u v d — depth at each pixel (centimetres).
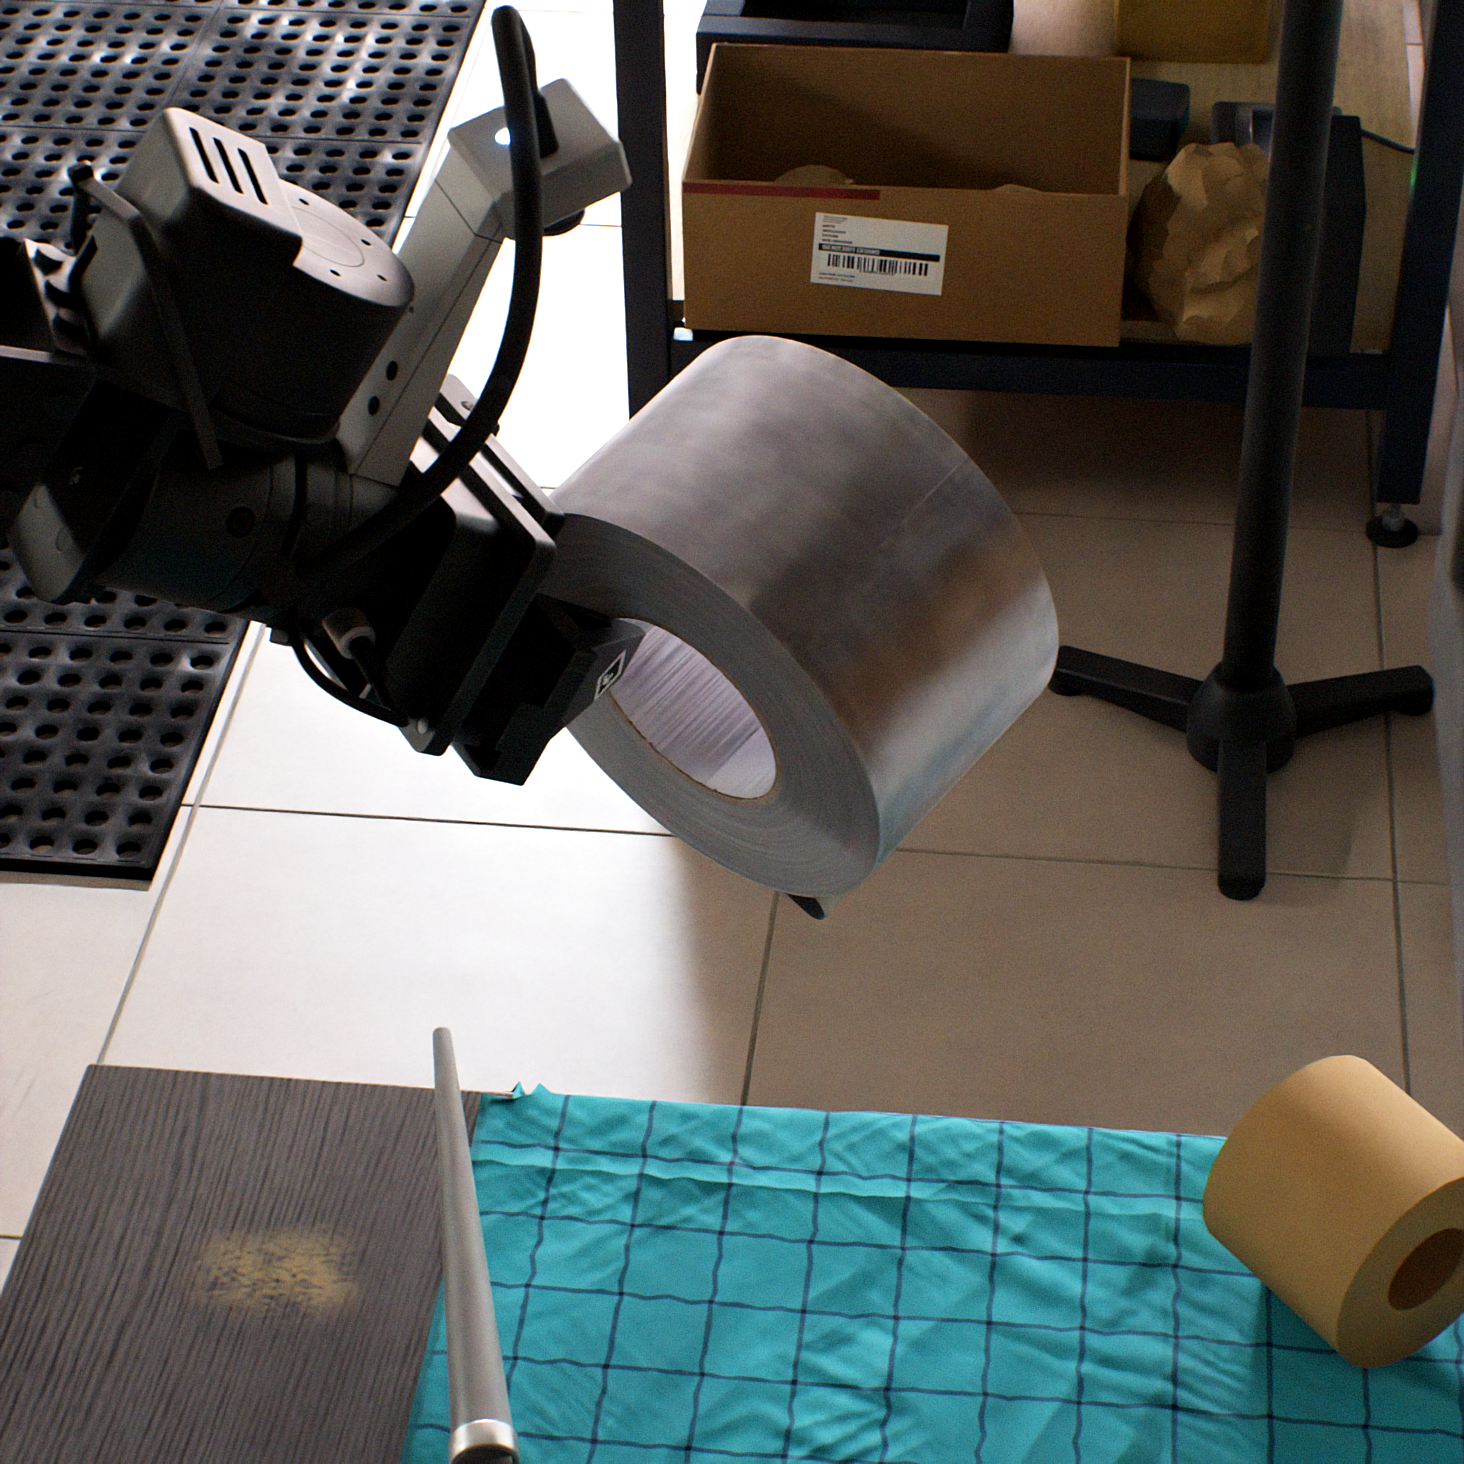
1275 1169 125.1
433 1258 132.5
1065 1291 130.6
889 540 92.7
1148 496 315.0
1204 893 270.6
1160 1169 135.2
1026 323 297.3
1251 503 266.7
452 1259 128.3
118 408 86.8
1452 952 264.7
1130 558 307.2
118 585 88.1
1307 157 247.3
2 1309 130.8
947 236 292.8
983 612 94.3
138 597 303.3
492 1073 255.5
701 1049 257.3
